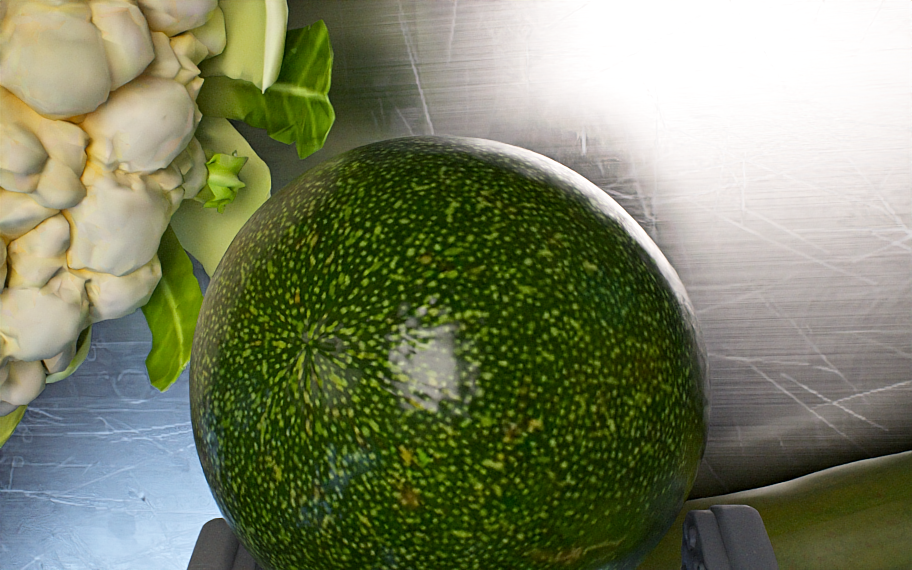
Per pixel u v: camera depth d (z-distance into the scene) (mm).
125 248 211
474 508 129
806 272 271
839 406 275
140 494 310
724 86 266
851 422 275
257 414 134
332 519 132
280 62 217
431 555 131
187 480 307
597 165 274
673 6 265
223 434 139
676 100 269
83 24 192
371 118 282
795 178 267
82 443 311
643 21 267
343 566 135
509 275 130
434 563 132
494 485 128
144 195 211
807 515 248
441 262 129
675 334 147
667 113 270
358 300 128
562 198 143
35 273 206
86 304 217
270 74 215
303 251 134
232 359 137
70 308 213
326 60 221
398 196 135
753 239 271
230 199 223
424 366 126
